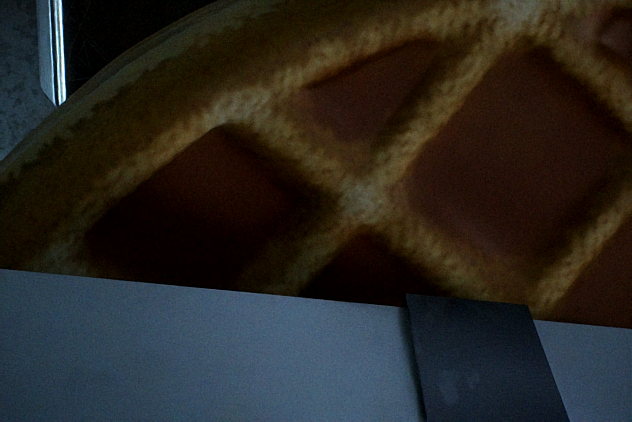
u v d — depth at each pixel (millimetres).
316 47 189
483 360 139
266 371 135
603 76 201
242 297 150
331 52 189
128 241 191
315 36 189
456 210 202
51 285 148
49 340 137
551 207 207
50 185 187
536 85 200
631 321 216
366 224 198
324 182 194
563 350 146
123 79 192
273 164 193
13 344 135
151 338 139
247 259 197
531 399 133
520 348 143
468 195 202
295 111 190
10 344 135
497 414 129
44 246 186
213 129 190
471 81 196
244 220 195
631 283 214
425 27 192
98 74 219
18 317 141
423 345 141
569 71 200
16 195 189
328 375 136
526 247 207
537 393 134
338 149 193
